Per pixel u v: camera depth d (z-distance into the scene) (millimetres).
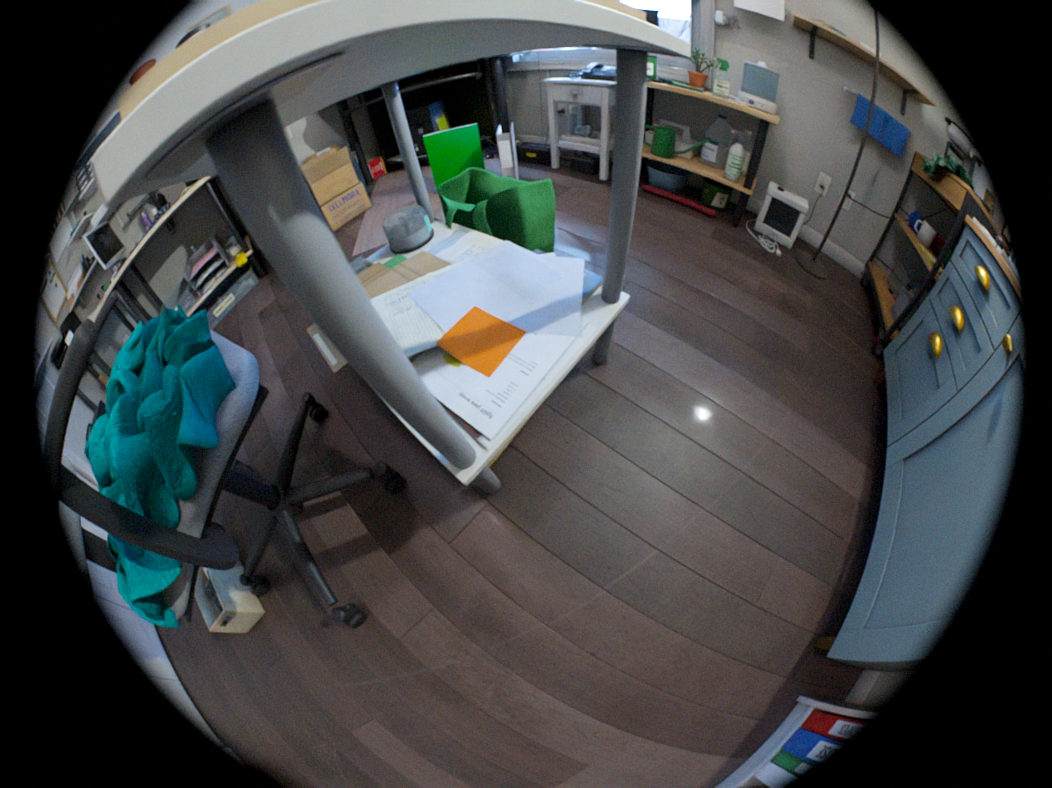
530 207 753
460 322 556
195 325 241
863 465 479
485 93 1553
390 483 578
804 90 548
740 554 459
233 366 257
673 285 913
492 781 170
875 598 168
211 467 196
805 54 389
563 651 401
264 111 64
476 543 545
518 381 491
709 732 198
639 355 771
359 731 230
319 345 531
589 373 753
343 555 523
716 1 446
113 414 96
